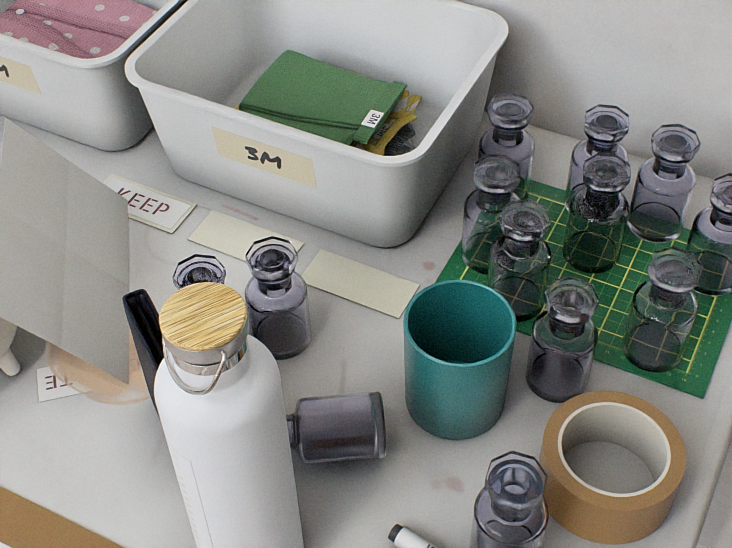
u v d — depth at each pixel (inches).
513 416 32.94
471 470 31.69
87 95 38.88
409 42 40.98
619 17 38.07
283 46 44.02
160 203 39.50
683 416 32.80
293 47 43.81
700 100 38.87
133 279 37.10
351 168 34.76
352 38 42.13
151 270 37.36
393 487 31.37
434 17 39.77
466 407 30.96
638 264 36.89
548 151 41.04
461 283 31.51
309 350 34.84
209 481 24.75
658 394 33.36
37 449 32.53
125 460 32.19
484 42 39.34
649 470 31.52
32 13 44.27
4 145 35.09
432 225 38.52
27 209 34.34
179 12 39.20
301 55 40.87
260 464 24.74
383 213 35.94
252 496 25.42
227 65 42.55
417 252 37.65
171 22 38.79
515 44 40.99
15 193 34.25
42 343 35.29
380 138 38.62
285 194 37.73
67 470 32.00
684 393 33.37
